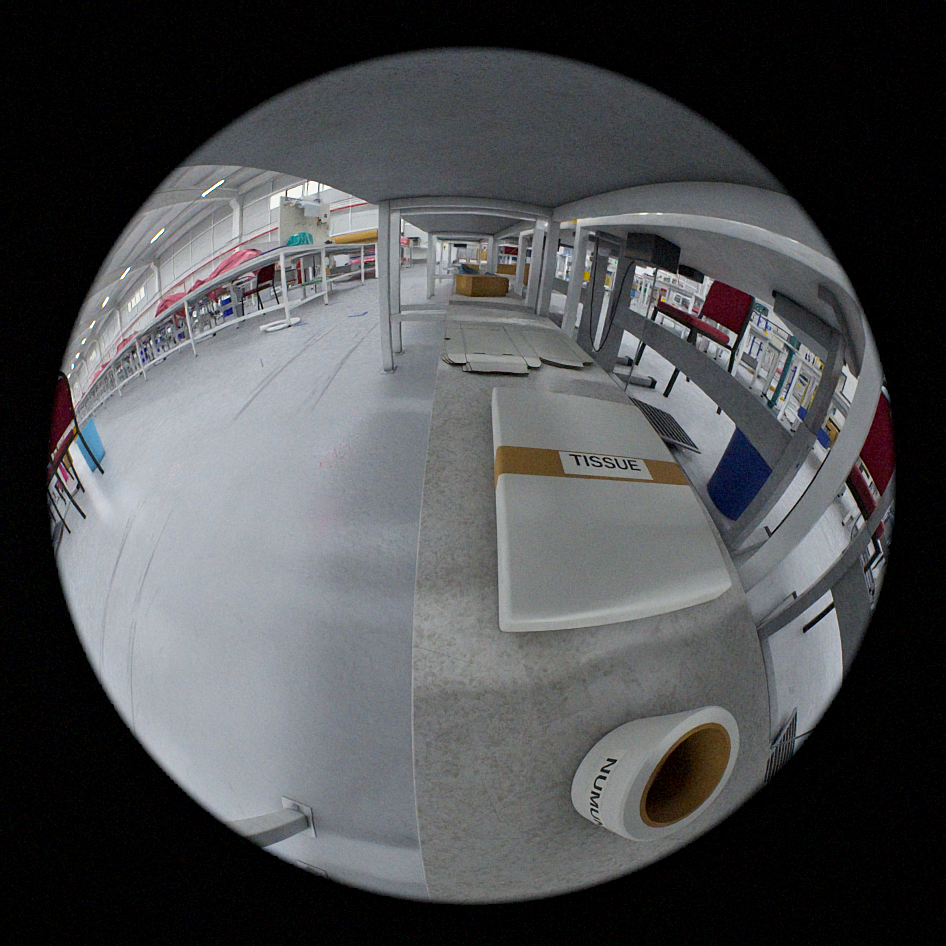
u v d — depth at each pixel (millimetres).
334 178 304
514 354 604
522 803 94
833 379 134
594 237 962
